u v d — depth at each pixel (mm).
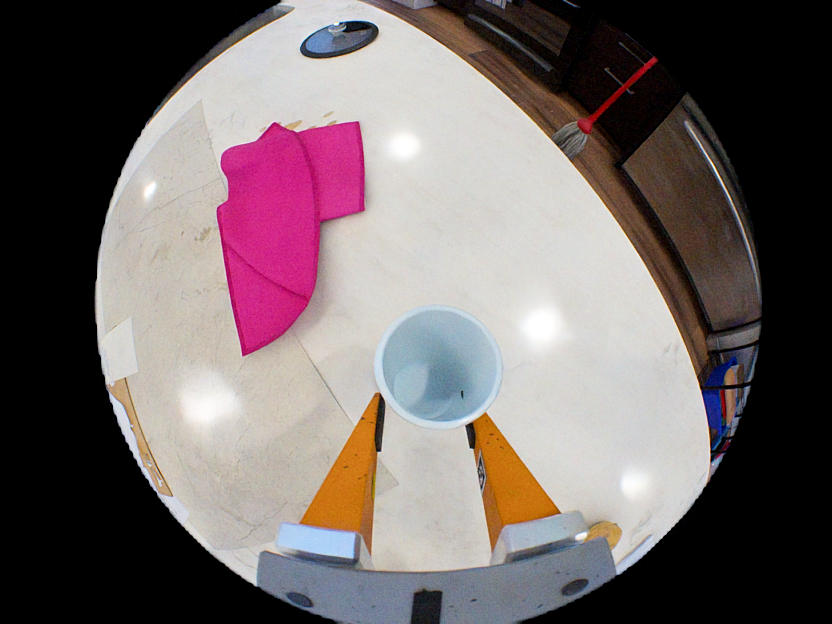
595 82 1093
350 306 252
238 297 248
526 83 1384
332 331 249
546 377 248
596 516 228
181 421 227
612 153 1335
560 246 266
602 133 1354
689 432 241
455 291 257
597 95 1149
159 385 231
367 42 297
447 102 287
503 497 87
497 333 253
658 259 1254
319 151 269
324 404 239
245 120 280
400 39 305
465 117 284
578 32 856
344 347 247
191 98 291
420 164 273
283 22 322
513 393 246
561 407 245
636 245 1258
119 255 250
